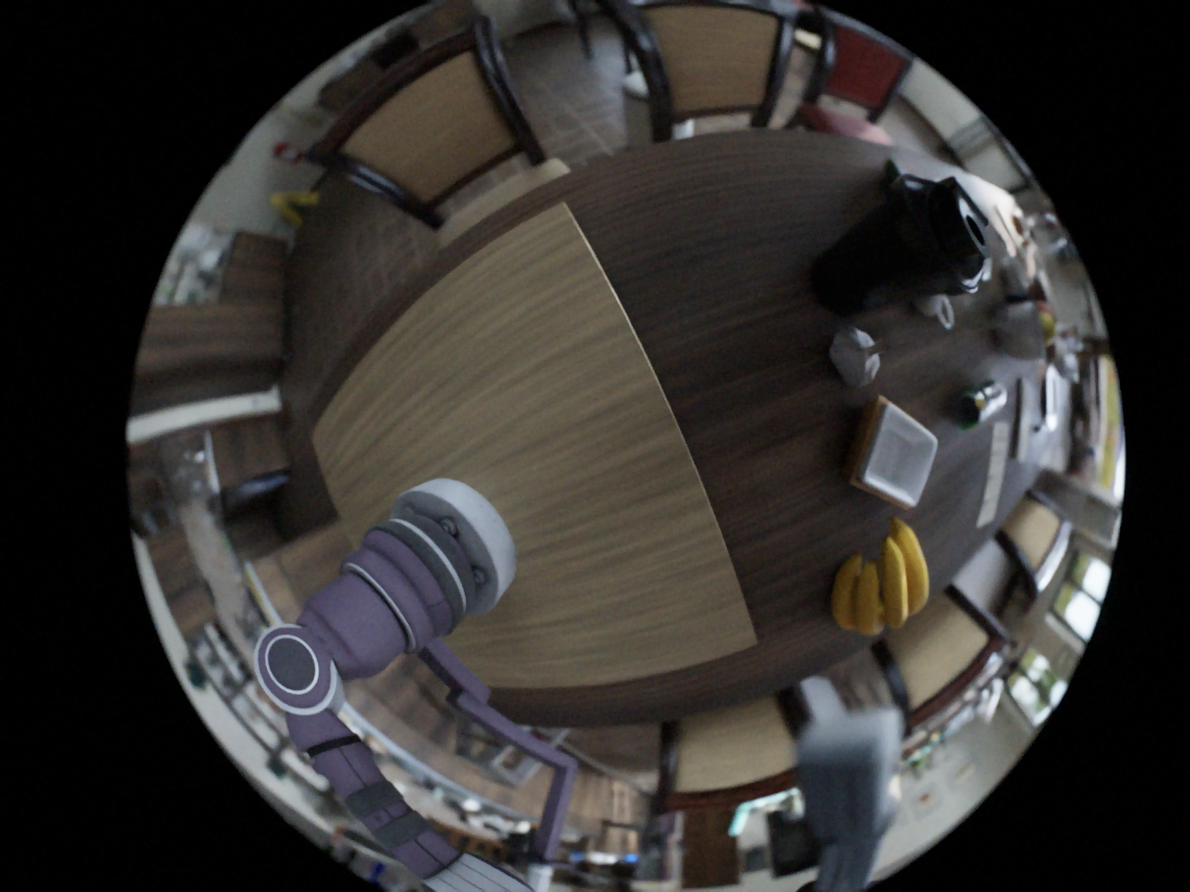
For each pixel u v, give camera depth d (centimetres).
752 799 25.9
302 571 74.7
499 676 37.0
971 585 101.2
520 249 22.9
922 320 20.3
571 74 56.5
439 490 25.4
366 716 62.0
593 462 26.9
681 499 26.8
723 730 46.1
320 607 10.2
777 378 24.9
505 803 82.4
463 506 25.4
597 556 29.0
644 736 153.2
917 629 41.7
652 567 28.7
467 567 23.3
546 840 9.8
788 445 26.1
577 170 21.3
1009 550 26.3
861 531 27.2
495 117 24.5
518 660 34.9
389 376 27.1
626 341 24.2
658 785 36.8
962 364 20.0
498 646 34.7
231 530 83.8
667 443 25.8
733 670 33.5
